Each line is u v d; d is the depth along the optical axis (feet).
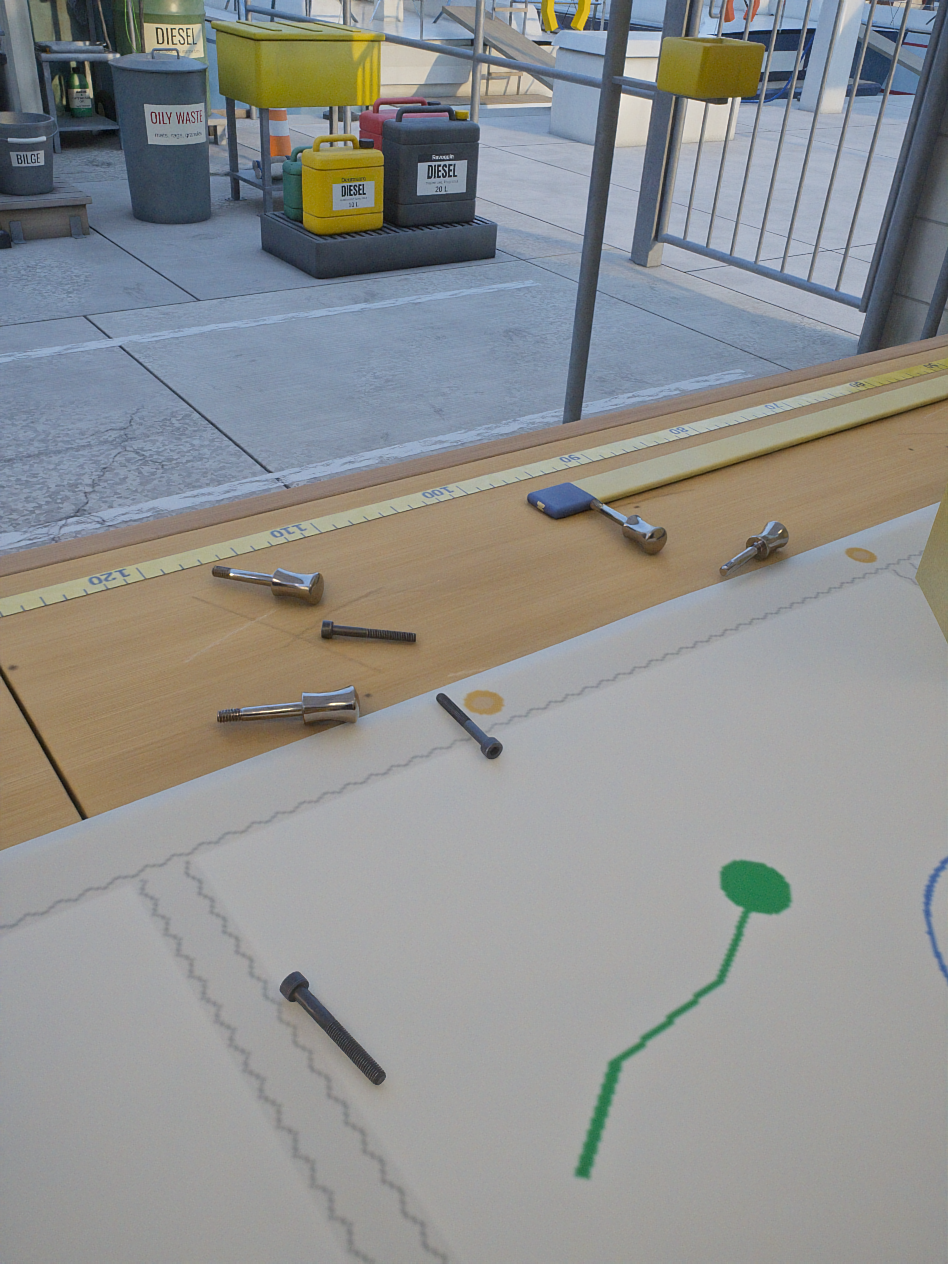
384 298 11.956
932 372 2.889
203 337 10.496
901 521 2.109
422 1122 0.989
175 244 13.288
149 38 17.674
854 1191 0.960
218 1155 0.950
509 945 1.168
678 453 2.272
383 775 1.387
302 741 1.433
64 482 7.718
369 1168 0.950
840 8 10.795
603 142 6.644
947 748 1.510
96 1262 0.870
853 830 1.356
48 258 12.426
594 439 2.358
